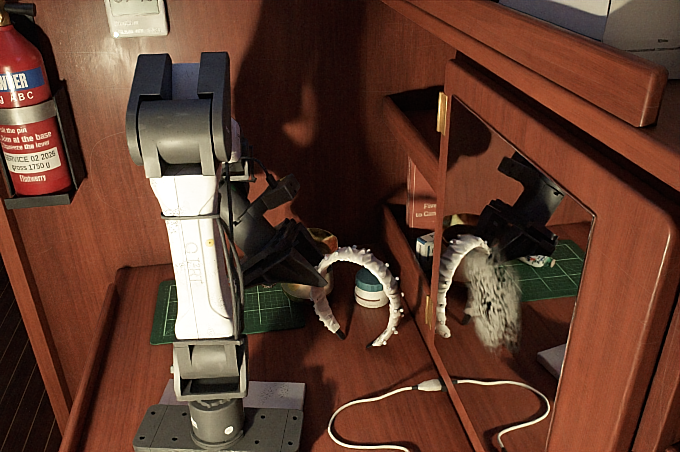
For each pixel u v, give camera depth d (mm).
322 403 814
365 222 1166
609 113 373
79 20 917
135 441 726
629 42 414
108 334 951
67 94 964
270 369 874
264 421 751
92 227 1078
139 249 1114
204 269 632
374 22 990
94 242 1093
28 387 1997
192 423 719
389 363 881
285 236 856
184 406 775
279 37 977
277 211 1123
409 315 981
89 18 918
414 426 775
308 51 995
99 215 1070
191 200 597
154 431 740
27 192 930
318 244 1021
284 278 886
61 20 913
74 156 972
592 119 387
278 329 951
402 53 1022
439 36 665
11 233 1023
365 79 1033
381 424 779
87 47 936
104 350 918
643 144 340
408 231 1082
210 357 680
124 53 949
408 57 1027
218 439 710
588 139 421
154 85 588
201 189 593
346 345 918
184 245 618
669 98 396
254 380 855
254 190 1096
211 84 590
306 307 1005
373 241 1189
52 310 1144
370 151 1097
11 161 909
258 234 861
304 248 907
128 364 889
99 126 996
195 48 963
